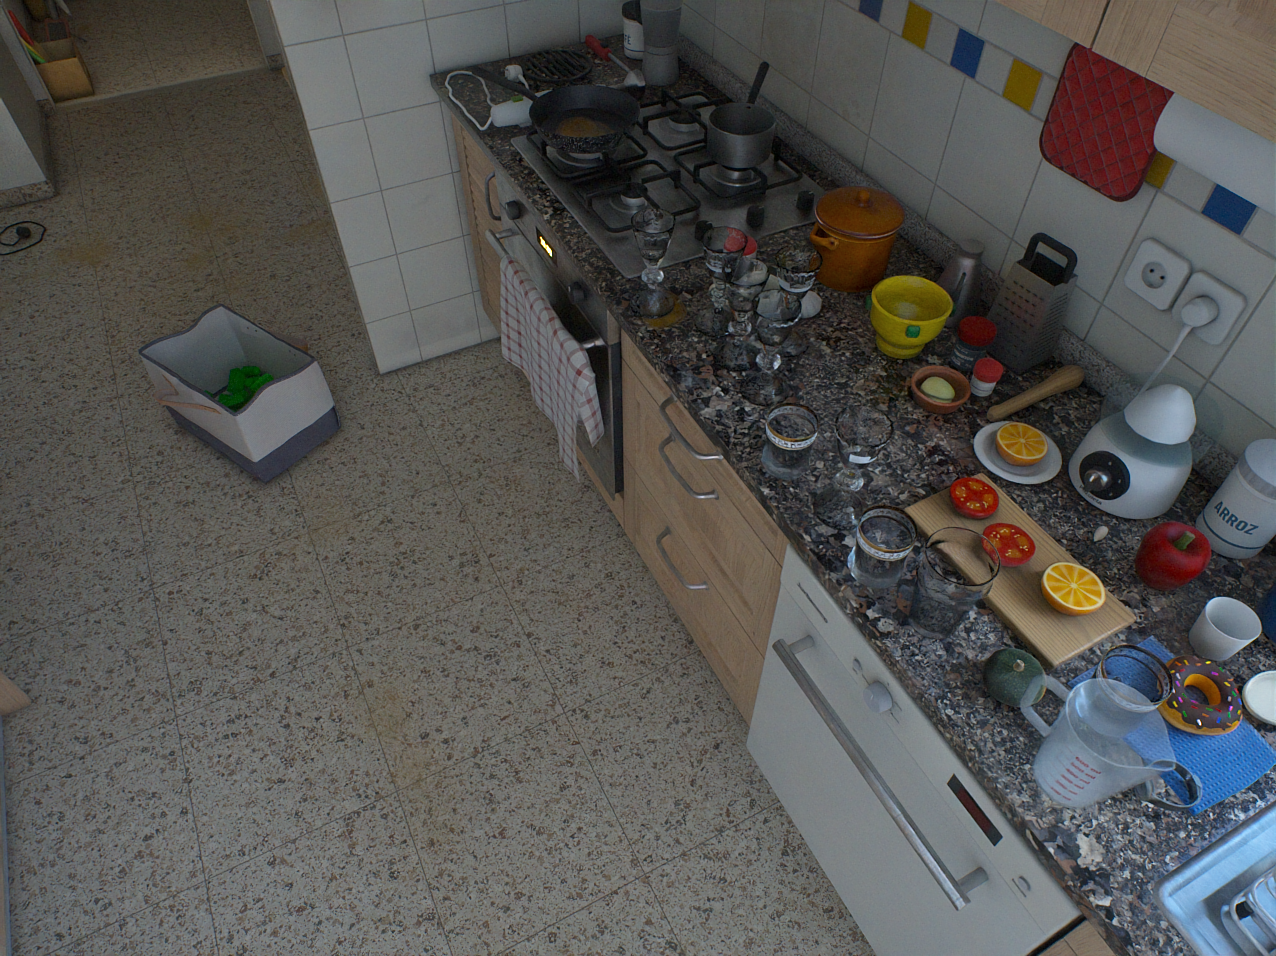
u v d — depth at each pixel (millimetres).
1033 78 1372
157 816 1877
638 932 1730
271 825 1865
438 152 2382
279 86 4133
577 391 1805
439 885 1786
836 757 1454
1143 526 1261
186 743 1985
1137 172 1238
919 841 1168
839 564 1215
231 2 4793
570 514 2428
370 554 2336
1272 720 1044
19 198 3437
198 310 3018
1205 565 1126
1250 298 1188
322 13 2023
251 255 3233
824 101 1846
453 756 1967
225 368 2725
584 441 2144
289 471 2530
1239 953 893
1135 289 1327
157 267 3182
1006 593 1165
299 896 1772
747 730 2010
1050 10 938
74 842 1841
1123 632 1145
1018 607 1151
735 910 1757
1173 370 1330
